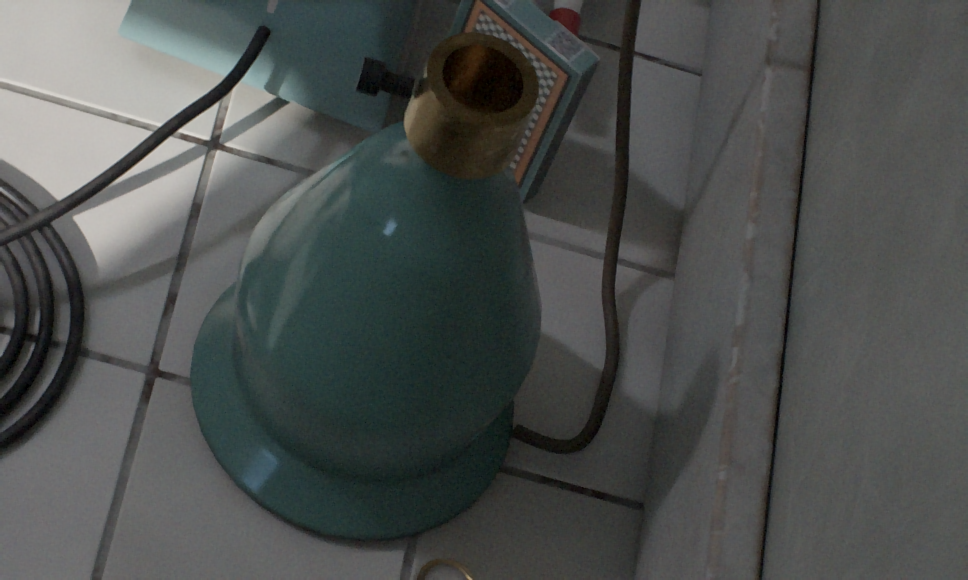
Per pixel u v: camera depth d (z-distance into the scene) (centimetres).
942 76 84.0
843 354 86.7
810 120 100.5
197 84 107.8
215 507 97.4
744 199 98.8
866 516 79.0
